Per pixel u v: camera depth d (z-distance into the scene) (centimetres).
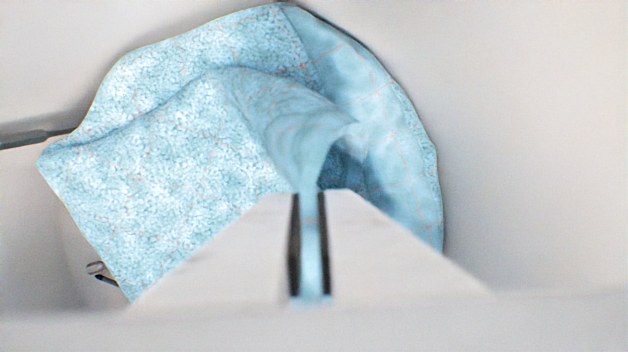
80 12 18.7
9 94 19.3
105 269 27.5
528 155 16.5
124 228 20.9
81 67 22.2
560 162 14.8
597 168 13.2
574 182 14.5
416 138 24.0
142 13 21.2
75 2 17.9
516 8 12.6
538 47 13.0
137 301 5.8
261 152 21.1
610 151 12.5
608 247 13.5
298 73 21.0
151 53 21.9
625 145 11.9
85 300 26.5
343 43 21.3
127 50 24.0
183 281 6.3
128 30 22.1
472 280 5.8
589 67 11.7
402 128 23.7
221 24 21.0
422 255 6.7
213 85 20.0
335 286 6.2
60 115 23.4
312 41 20.6
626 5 9.7
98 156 20.0
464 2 14.3
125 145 20.1
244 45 20.7
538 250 17.1
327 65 21.1
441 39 17.3
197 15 23.5
